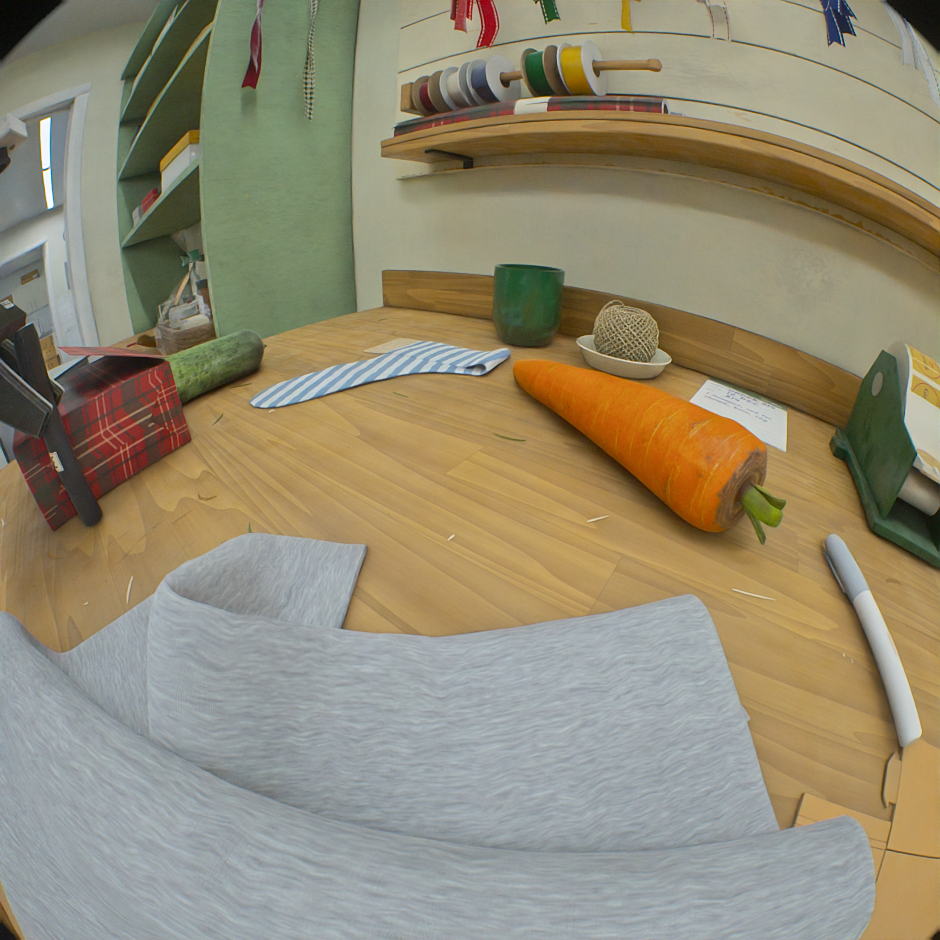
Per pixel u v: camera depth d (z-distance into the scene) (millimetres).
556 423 294
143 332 1155
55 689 56
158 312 1140
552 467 244
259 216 503
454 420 293
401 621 151
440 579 169
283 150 464
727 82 210
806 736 97
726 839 72
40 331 3853
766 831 69
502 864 54
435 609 156
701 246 370
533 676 119
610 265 453
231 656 79
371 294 728
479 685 120
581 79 259
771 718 107
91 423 183
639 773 94
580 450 262
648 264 423
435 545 186
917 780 54
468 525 199
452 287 591
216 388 363
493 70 294
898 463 174
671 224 377
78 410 171
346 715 100
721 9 120
